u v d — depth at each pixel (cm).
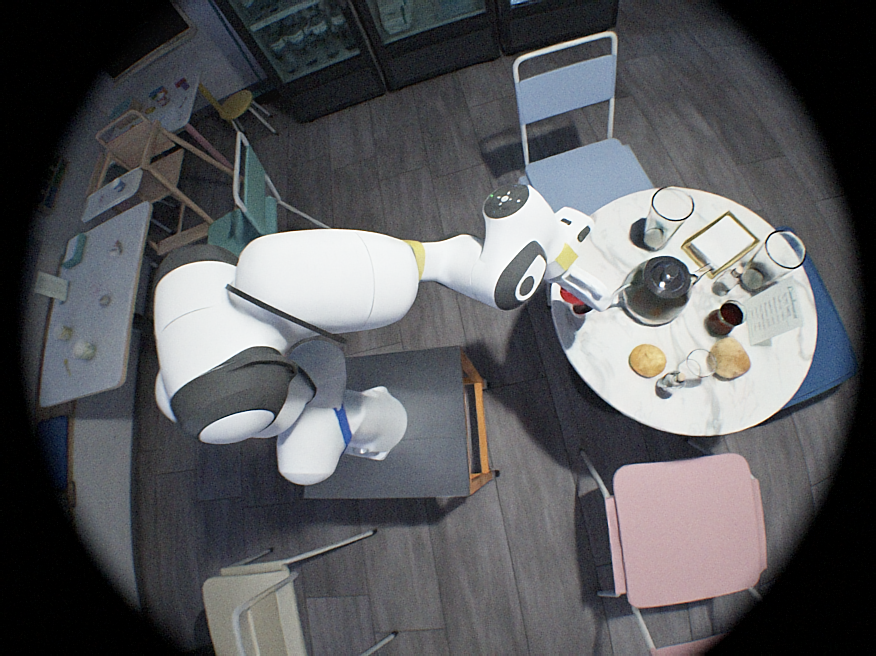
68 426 152.1
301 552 153.4
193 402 29.2
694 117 179.0
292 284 31.3
